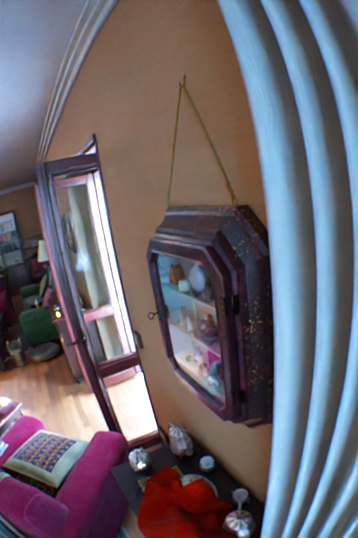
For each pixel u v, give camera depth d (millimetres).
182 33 616
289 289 439
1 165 4091
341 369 432
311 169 326
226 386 713
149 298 1413
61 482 1319
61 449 1518
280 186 393
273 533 716
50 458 1426
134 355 1994
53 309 3314
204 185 775
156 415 2039
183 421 1515
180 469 1222
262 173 394
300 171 395
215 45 541
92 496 1215
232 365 674
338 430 393
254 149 575
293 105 366
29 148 3658
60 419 2664
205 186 772
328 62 238
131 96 996
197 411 1284
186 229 747
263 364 670
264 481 899
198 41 581
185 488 1027
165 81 771
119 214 1477
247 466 990
